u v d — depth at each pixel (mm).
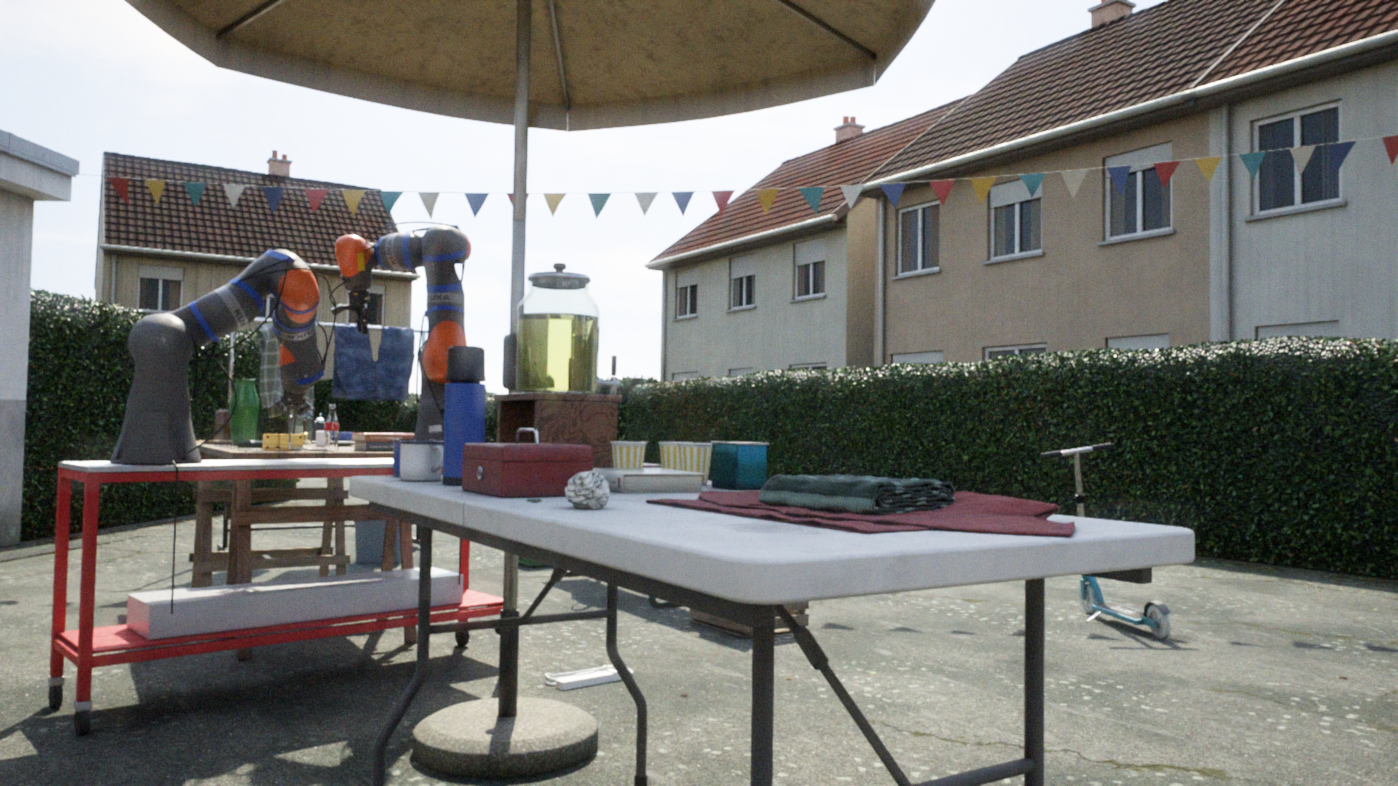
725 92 3681
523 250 2699
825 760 2597
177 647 2859
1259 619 4703
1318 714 3106
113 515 7785
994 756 2652
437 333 3545
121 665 3470
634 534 1092
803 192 6351
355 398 6628
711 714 2996
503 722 2594
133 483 8014
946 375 9174
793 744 2724
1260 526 6721
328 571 5201
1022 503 1331
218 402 9271
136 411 2920
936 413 9265
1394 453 6038
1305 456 6502
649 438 13730
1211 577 6073
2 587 5005
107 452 7688
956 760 2614
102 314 7660
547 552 1357
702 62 3567
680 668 3561
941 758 2628
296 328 3281
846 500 1299
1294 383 6561
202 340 3079
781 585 909
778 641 4040
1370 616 4831
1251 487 6791
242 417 4371
